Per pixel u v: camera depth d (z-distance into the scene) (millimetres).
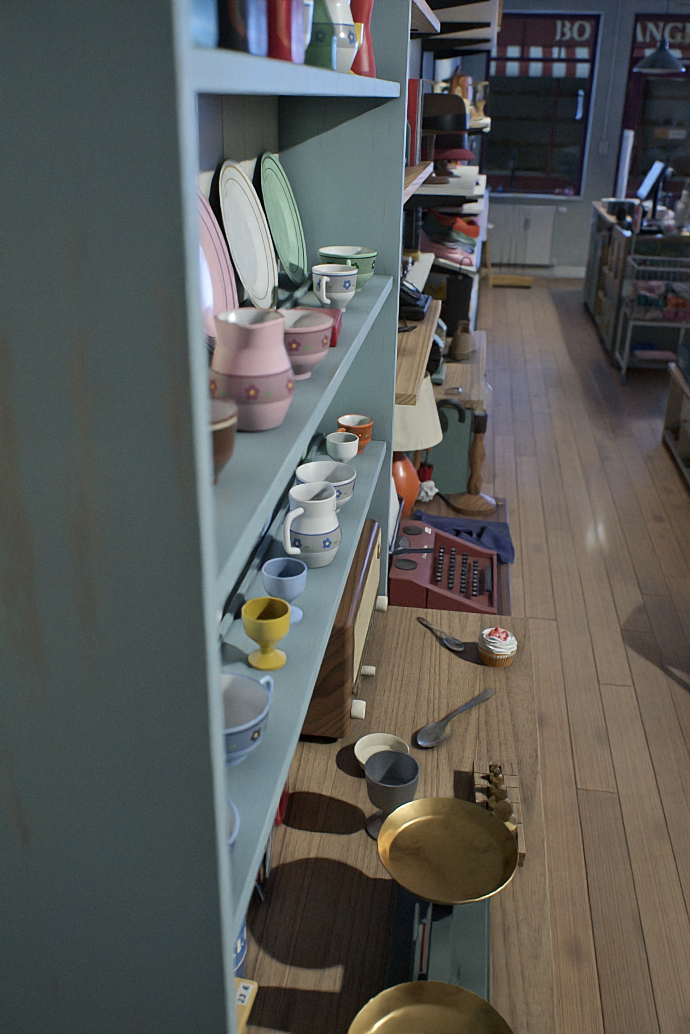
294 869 1140
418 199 2705
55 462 453
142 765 526
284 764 810
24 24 372
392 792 1140
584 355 6865
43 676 510
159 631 486
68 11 368
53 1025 637
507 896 1107
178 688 500
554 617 3380
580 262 9792
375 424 1564
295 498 1111
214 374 754
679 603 3491
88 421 442
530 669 1551
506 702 1465
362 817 1225
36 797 549
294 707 885
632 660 3128
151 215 397
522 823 1185
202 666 491
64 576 480
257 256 1207
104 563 473
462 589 1936
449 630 1660
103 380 432
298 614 1031
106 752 526
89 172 393
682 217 6566
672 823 2421
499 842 1032
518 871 1143
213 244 1021
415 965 970
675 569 3745
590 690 2965
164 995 606
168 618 482
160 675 498
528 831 1207
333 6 967
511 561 2192
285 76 602
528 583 3613
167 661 493
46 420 445
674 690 2973
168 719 509
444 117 2677
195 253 410
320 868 1142
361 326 1130
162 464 445
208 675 494
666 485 4567
